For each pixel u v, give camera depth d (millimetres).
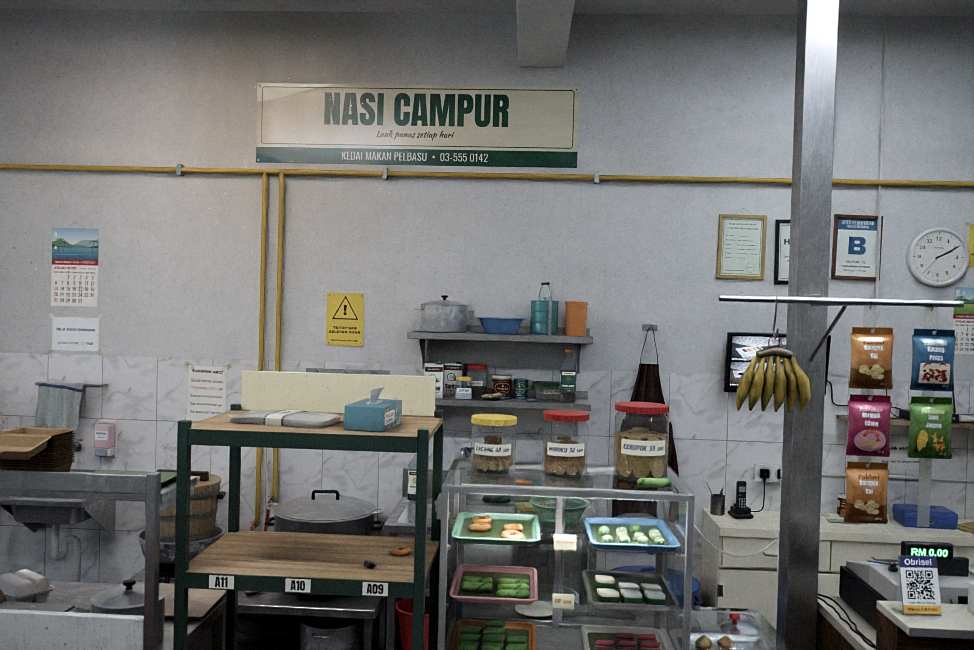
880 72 4308
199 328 4531
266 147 4490
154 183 4530
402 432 2380
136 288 4546
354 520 4059
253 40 4485
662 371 4398
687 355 4389
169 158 4523
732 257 4360
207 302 4526
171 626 2605
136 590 2477
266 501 4529
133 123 4530
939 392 4322
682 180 4335
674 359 4393
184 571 2353
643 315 4398
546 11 3580
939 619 2194
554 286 4421
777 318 4360
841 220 4326
